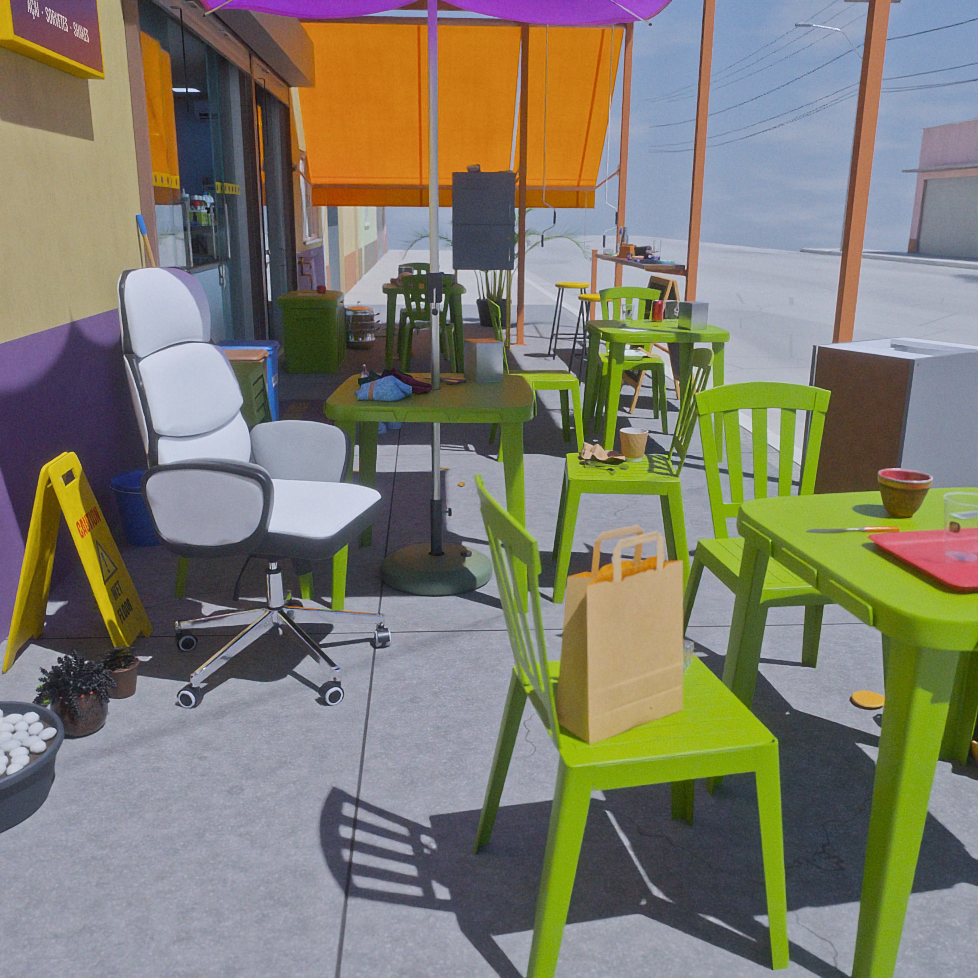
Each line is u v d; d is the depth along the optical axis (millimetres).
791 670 2882
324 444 2945
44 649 2981
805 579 1755
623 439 3486
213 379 2773
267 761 2382
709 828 2135
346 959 1752
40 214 3365
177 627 2952
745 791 2273
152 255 4527
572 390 5249
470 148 10564
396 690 2742
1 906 1878
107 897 1905
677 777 1617
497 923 1844
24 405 3215
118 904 1886
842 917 1867
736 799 2242
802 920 1858
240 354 4948
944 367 3156
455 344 8003
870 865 1643
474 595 3430
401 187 10990
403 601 3372
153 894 1915
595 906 1891
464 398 3228
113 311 4141
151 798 2228
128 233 4361
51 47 3244
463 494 4667
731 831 2125
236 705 2652
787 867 2009
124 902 1892
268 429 2984
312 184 10855
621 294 6253
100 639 3054
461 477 4968
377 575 3613
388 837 2095
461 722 2572
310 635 3095
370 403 3131
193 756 2401
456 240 9337
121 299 2511
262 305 7735
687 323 5207
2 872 1975
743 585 2093
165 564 3709
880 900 1621
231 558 3779
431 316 3331
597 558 1639
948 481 3331
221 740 2475
